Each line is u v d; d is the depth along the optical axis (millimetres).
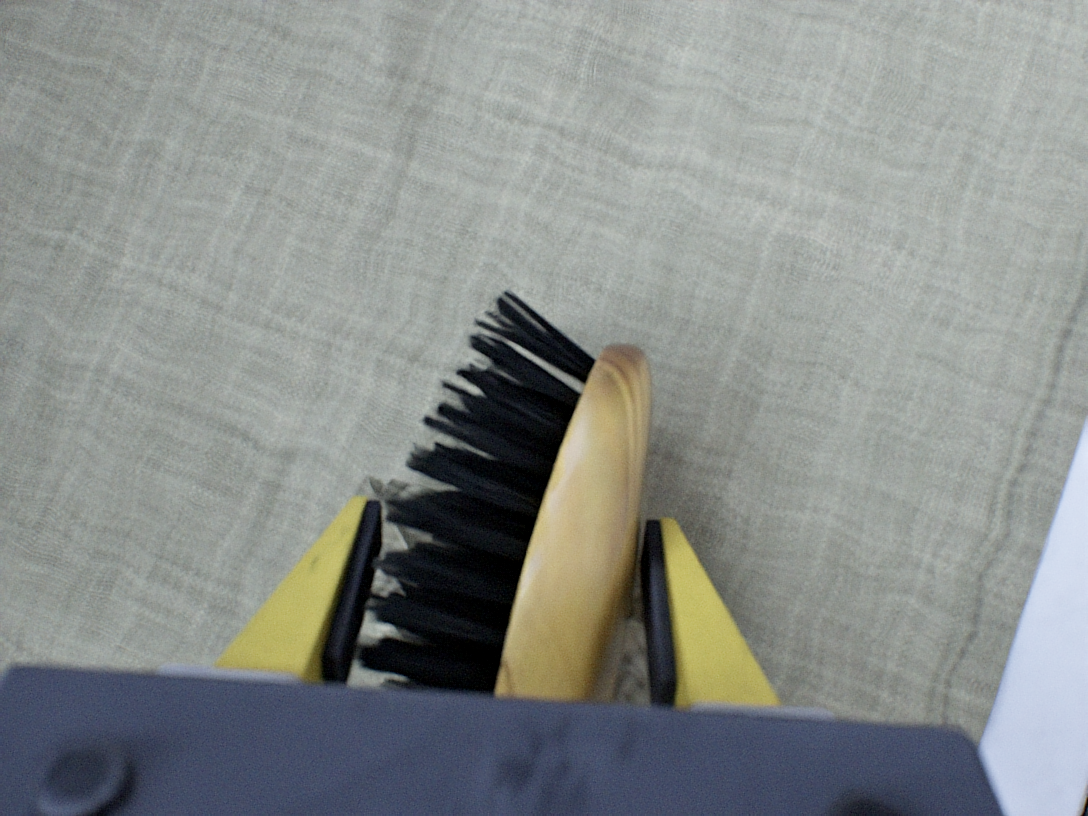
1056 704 142
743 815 64
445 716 70
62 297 164
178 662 154
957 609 144
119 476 159
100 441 160
